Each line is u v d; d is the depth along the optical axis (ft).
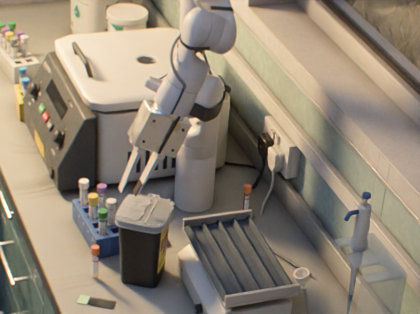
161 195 8.848
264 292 7.315
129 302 7.719
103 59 8.910
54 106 8.844
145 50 9.125
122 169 8.762
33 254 8.146
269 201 8.945
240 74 9.321
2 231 10.144
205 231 7.865
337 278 8.185
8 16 11.184
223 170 9.252
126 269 7.801
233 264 7.610
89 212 8.168
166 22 11.001
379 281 7.718
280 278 7.539
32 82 9.301
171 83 7.208
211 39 7.066
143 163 8.813
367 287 7.821
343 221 8.096
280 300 7.531
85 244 8.211
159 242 7.654
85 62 8.585
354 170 7.813
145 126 7.267
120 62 8.899
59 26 11.124
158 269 7.808
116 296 7.757
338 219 8.168
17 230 9.405
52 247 8.137
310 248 8.477
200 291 7.611
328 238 8.260
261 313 7.476
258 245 7.823
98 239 7.989
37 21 11.163
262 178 9.216
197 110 8.187
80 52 8.690
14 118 9.573
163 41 9.307
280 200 8.943
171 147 7.433
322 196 8.359
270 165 8.710
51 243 8.176
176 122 7.315
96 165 8.731
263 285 7.455
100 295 7.747
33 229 8.293
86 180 8.252
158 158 7.485
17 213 8.501
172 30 9.509
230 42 7.125
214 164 8.572
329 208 8.279
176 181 8.634
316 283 8.126
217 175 9.179
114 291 7.800
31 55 10.181
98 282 7.862
